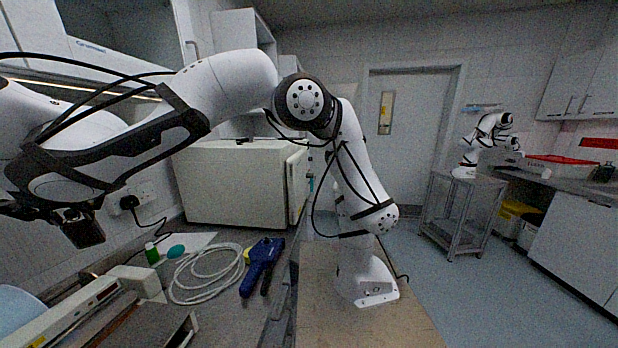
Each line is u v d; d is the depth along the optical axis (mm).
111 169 251
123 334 348
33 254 447
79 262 530
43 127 247
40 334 298
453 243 1670
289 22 1857
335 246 771
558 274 1432
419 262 1720
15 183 213
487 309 1281
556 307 1291
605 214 1197
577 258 1325
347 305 519
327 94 300
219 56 288
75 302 346
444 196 2277
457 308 1289
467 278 1538
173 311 390
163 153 280
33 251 447
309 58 2020
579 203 1324
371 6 1614
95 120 280
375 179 419
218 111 306
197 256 642
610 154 1535
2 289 330
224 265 616
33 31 264
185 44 530
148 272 416
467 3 1583
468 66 1831
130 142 244
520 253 1787
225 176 751
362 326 465
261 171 718
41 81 303
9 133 232
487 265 1678
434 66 1873
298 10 1663
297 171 765
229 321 440
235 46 1059
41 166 212
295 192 738
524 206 1934
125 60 384
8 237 411
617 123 1503
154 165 743
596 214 1237
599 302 1211
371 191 368
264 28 1170
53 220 376
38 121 248
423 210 2038
